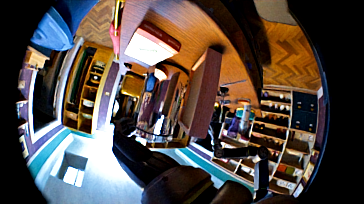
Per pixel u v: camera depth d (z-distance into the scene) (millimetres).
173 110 310
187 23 114
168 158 72
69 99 1316
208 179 51
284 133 883
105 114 2298
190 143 3305
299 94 593
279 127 983
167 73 286
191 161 3010
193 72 281
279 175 643
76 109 1630
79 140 1712
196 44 165
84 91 1575
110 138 2426
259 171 269
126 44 207
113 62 2216
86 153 1498
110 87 2299
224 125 2169
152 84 287
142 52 205
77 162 1184
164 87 285
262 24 374
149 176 57
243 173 1427
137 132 286
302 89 517
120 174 1527
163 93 285
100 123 2220
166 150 3601
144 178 57
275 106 1175
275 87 1148
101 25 834
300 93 566
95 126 2014
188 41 162
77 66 1301
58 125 917
